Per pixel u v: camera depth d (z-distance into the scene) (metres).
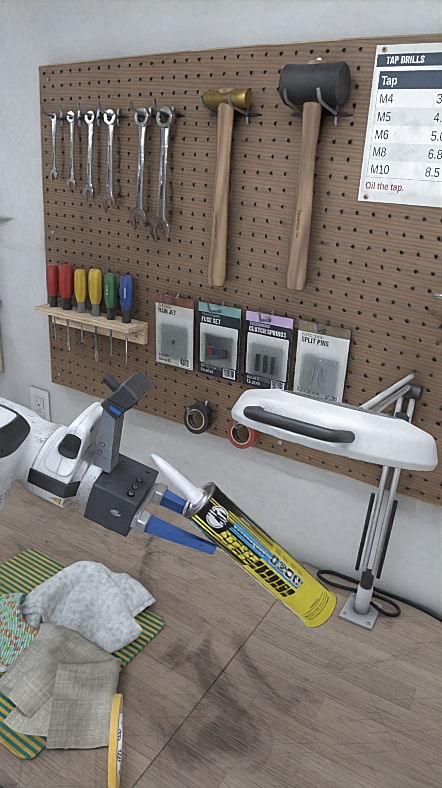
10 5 1.092
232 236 0.944
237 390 1.028
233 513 0.604
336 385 0.907
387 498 0.951
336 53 0.771
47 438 0.615
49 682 0.755
